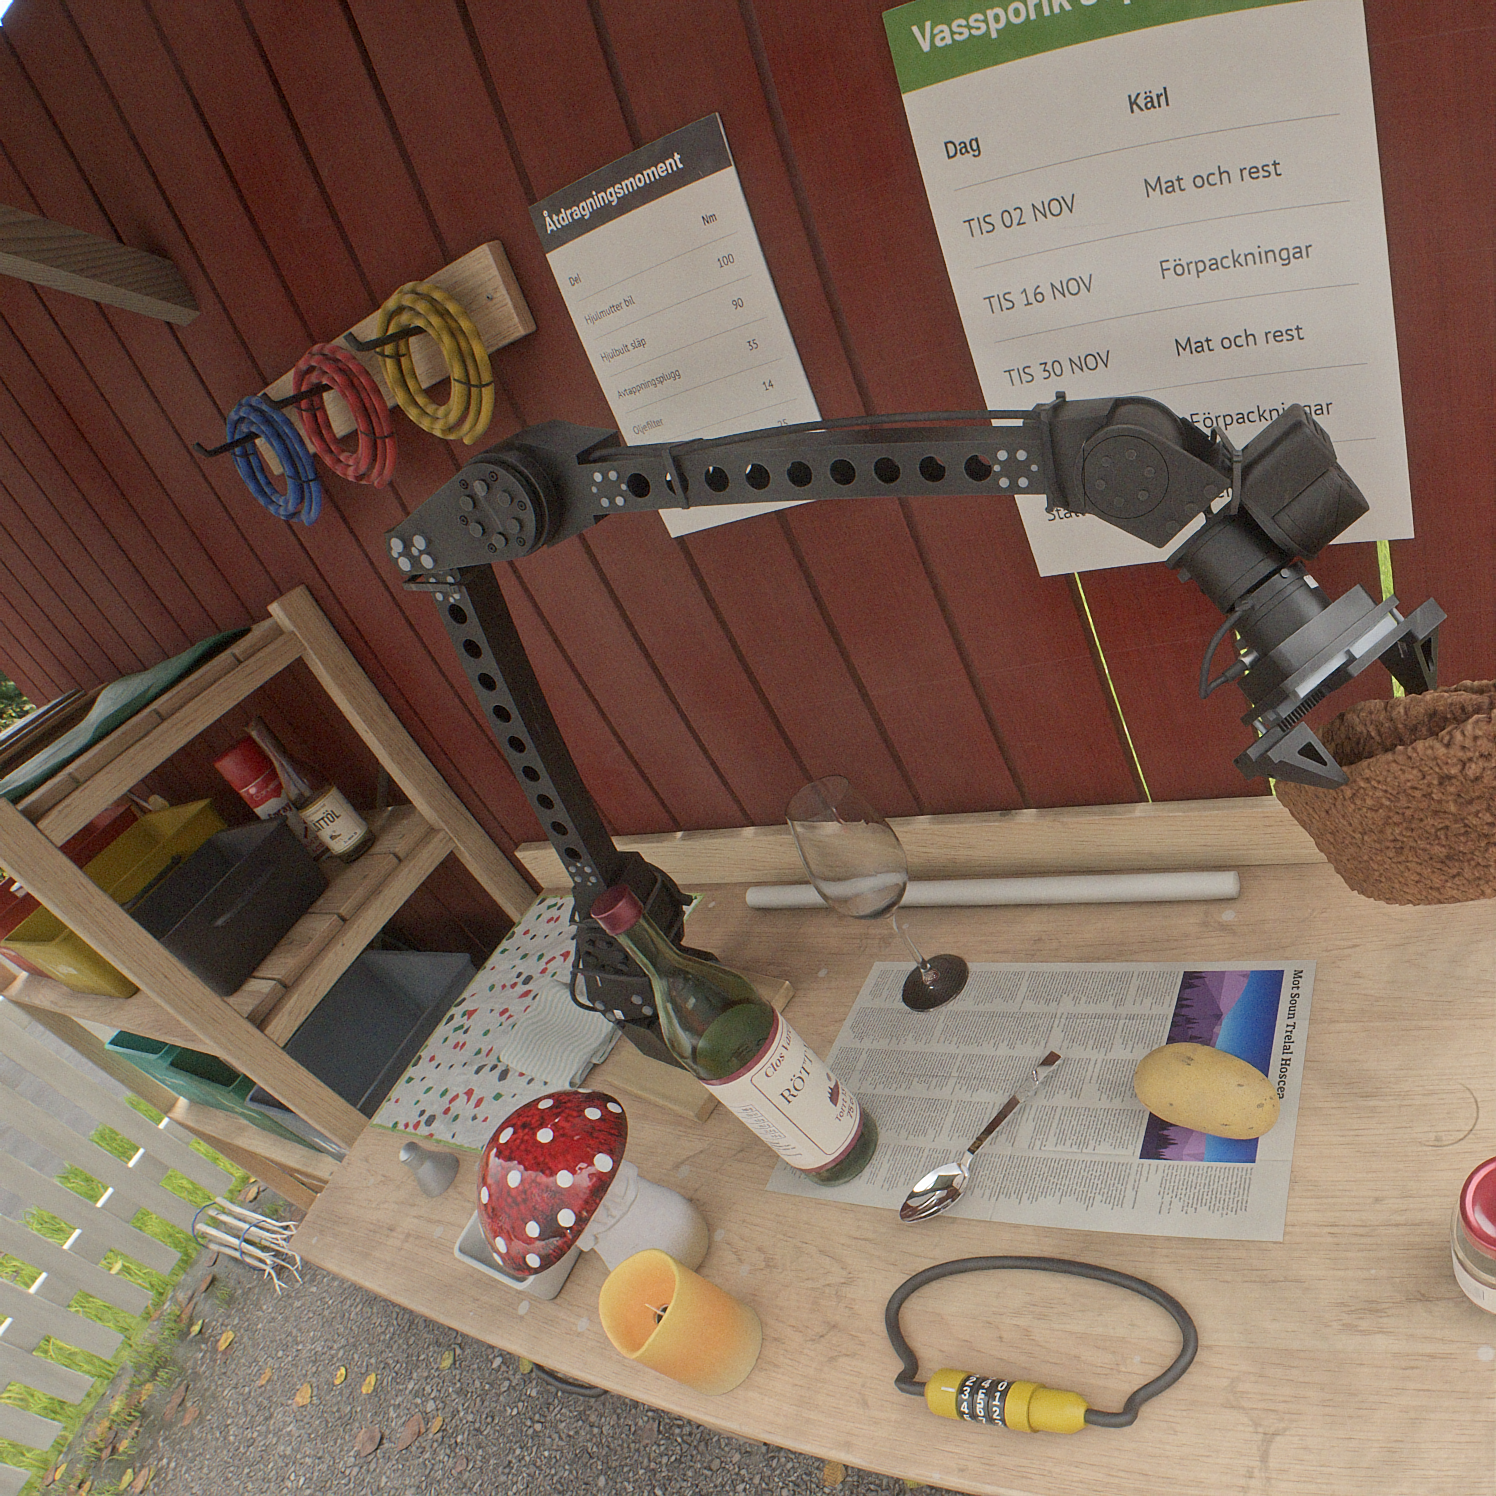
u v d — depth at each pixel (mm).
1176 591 674
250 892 610
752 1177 614
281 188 365
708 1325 463
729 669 725
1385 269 505
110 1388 908
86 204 316
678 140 414
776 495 424
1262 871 838
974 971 771
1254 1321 524
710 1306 471
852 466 450
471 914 1035
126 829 756
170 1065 769
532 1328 500
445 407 465
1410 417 576
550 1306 516
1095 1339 518
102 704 578
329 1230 546
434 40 329
